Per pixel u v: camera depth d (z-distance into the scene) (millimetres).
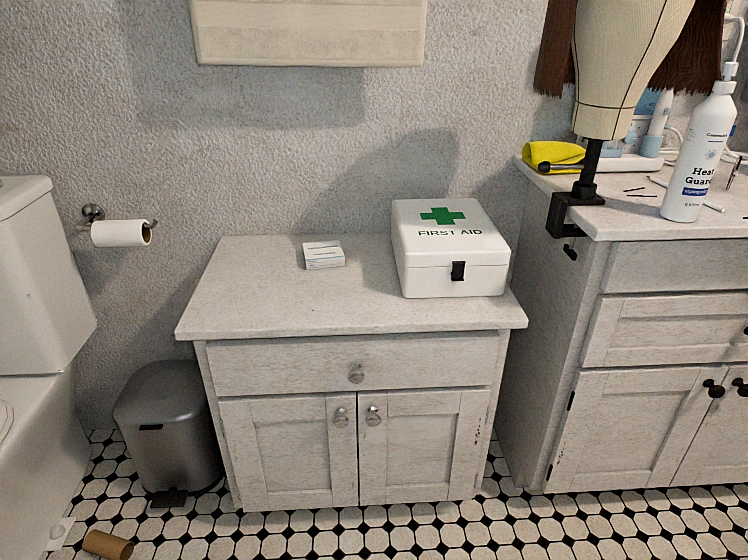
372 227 1104
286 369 847
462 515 1156
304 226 1092
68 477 1171
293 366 844
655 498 1197
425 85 951
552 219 805
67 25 858
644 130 913
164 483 1161
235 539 1102
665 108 861
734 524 1139
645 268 789
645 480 1094
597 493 1209
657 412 988
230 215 1066
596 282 821
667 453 1048
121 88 917
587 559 1066
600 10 606
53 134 953
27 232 896
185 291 1161
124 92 921
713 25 631
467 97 968
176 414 1062
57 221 990
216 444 1189
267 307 834
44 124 942
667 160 978
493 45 921
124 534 1111
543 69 671
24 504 1000
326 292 878
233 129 970
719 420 1001
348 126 982
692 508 1174
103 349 1235
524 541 1101
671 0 572
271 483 1019
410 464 1016
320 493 1035
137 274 1128
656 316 854
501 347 878
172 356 1261
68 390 1099
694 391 951
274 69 918
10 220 851
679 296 828
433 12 885
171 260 1115
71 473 1185
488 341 843
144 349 1243
